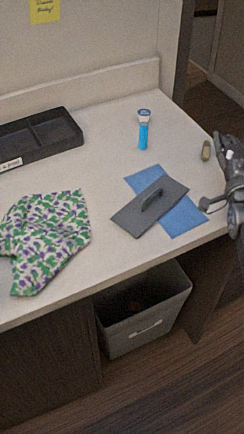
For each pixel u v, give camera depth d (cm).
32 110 95.1
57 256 68.0
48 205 79.0
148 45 99.8
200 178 85.0
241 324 156.9
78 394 125.1
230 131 243.9
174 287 137.6
